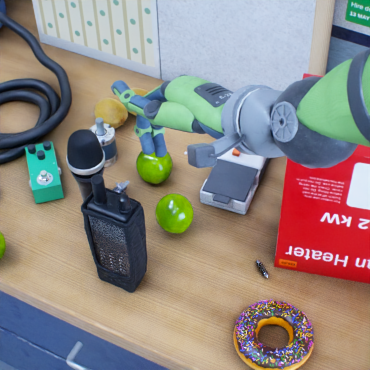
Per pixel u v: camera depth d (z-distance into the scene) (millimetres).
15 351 1277
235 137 673
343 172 880
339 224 952
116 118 1219
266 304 982
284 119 603
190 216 1069
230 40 1183
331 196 917
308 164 616
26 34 1318
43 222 1119
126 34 1283
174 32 1228
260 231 1099
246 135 652
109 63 1359
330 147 596
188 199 1142
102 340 1054
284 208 956
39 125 1197
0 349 1311
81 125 1254
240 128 679
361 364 950
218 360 962
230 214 1121
